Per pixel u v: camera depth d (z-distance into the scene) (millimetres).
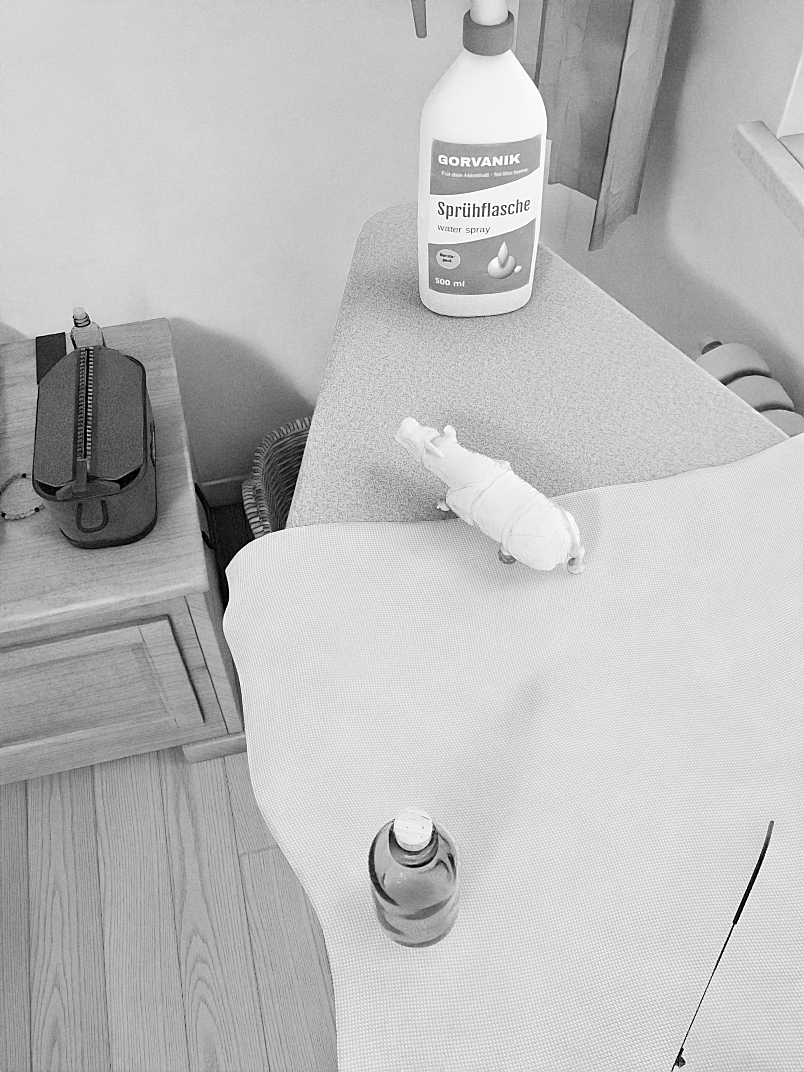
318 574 602
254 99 1263
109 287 1420
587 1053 443
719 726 538
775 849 497
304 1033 1279
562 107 1053
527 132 636
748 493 635
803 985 459
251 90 1253
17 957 1340
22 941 1353
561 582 597
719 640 571
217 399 1627
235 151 1309
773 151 922
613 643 570
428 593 593
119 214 1339
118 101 1224
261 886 1393
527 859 496
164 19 1165
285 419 1696
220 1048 1270
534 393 695
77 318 1280
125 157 1281
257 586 596
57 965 1333
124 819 1455
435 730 538
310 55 1237
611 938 472
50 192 1292
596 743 533
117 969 1329
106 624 1209
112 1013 1296
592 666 561
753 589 592
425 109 643
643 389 696
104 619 1200
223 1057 1263
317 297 1519
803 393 981
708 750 530
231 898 1384
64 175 1280
